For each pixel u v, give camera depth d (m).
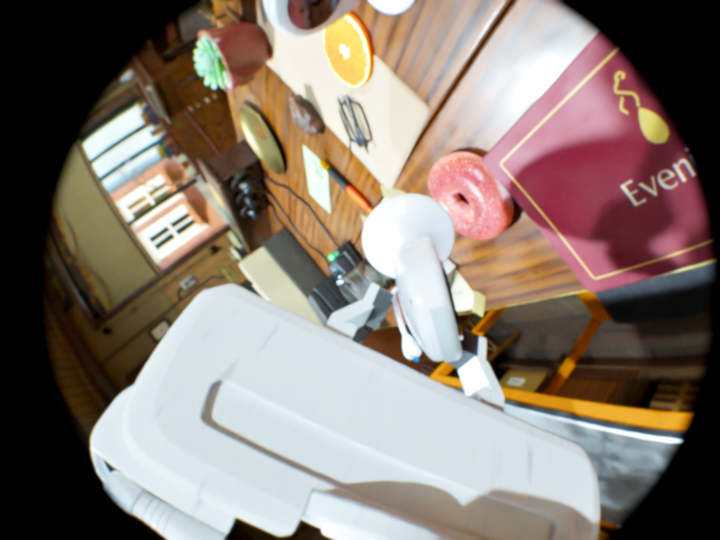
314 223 0.741
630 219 0.140
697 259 0.121
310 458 0.095
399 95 0.281
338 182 0.470
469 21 0.186
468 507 0.101
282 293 0.952
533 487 0.110
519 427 0.127
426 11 0.202
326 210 0.624
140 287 2.836
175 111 1.563
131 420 0.081
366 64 0.275
